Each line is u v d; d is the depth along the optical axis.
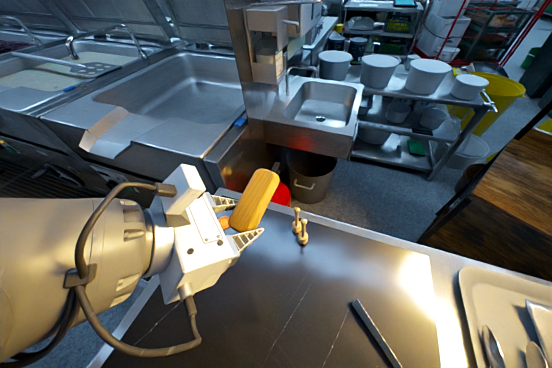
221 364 0.343
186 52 1.358
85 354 0.901
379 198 1.454
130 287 0.175
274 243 0.485
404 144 1.715
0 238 0.135
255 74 0.689
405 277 0.431
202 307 0.399
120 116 0.866
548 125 1.373
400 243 0.482
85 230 0.139
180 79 1.381
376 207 1.403
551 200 0.669
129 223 0.186
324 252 0.469
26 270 0.134
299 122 0.849
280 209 0.550
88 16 1.479
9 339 0.126
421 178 1.578
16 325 0.128
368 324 0.368
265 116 0.884
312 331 0.371
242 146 0.758
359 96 0.997
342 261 0.455
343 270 0.442
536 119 0.812
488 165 0.995
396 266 0.446
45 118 0.817
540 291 0.400
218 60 1.303
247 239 0.265
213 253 0.210
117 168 0.980
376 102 1.647
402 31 2.733
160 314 0.392
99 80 1.064
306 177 1.177
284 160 1.361
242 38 0.595
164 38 1.423
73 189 1.559
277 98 0.969
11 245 0.136
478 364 0.328
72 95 0.951
